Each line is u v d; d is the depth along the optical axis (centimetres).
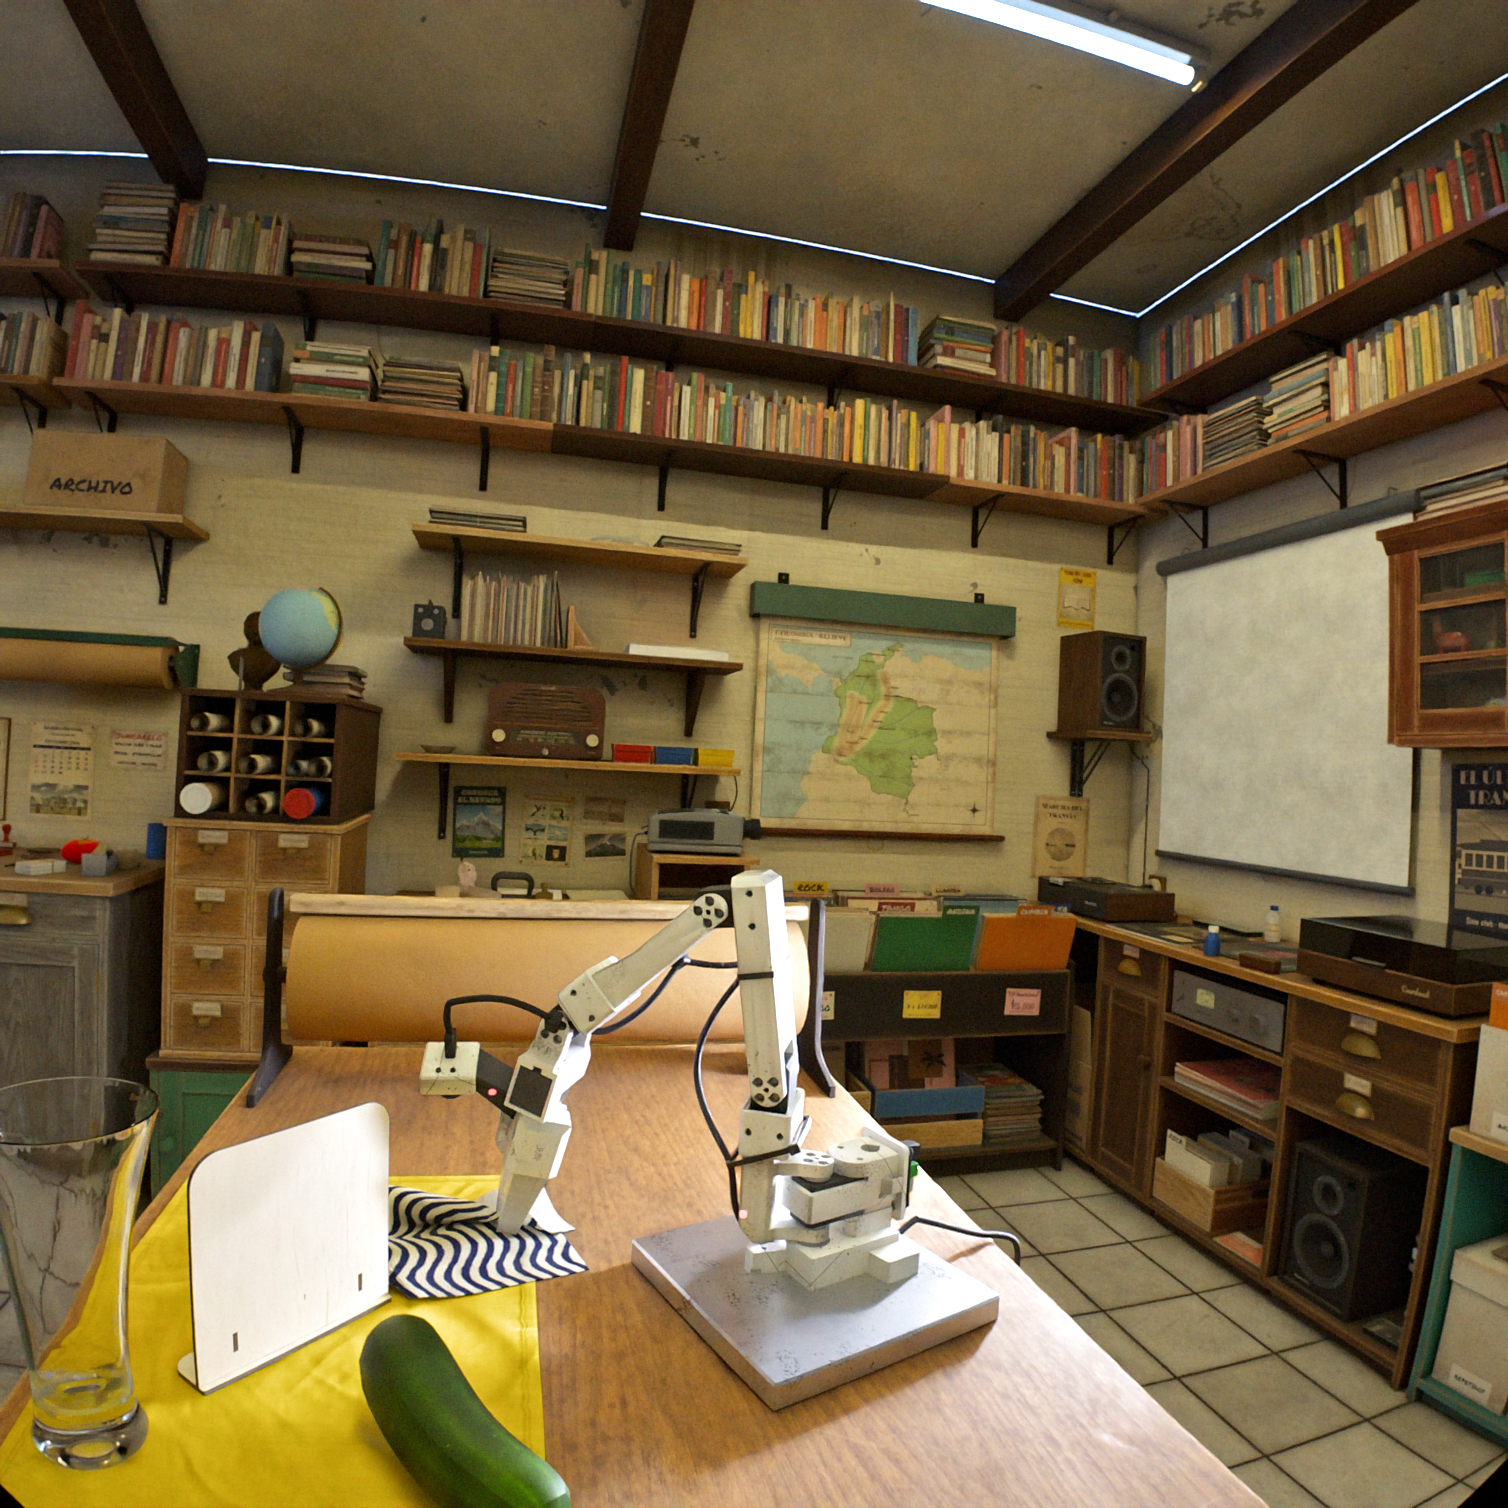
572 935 91.8
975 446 315.4
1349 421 229.5
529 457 298.8
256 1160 45.6
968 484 311.0
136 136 238.5
